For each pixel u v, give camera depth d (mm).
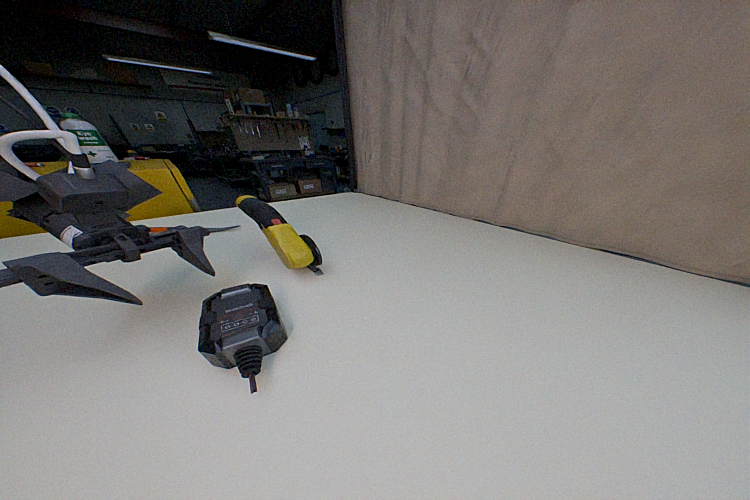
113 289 214
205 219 653
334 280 361
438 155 652
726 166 323
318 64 5248
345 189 2626
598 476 148
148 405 189
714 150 324
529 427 174
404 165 752
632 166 379
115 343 248
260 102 3152
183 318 283
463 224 610
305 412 184
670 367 220
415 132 672
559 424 176
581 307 301
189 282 357
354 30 672
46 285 210
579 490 142
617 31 337
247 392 199
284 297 321
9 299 318
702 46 291
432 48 534
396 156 775
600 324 273
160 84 5780
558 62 391
